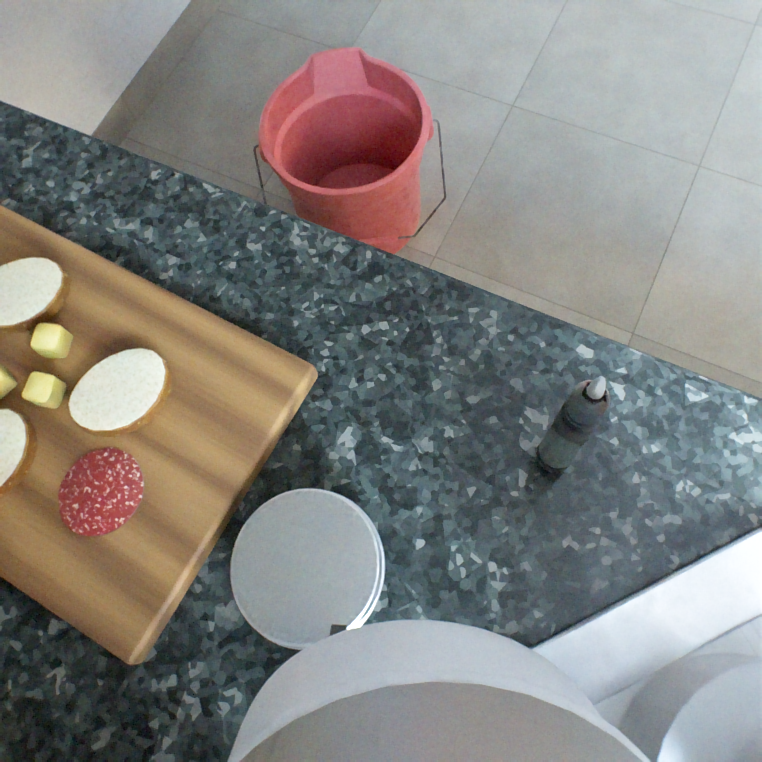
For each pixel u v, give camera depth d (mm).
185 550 394
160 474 412
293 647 363
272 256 481
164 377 421
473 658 124
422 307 457
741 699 280
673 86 1619
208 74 1748
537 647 363
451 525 405
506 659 127
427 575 396
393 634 133
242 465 410
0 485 405
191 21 1752
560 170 1561
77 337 450
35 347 431
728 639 352
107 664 392
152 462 415
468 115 1637
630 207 1512
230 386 428
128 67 1618
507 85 1660
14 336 454
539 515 403
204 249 487
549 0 1746
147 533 399
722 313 1406
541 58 1681
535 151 1585
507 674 121
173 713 380
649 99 1612
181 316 449
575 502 404
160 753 374
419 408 432
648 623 362
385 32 1752
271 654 387
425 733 78
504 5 1752
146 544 397
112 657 394
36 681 392
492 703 85
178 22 1710
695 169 1533
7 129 542
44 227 505
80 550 399
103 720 382
